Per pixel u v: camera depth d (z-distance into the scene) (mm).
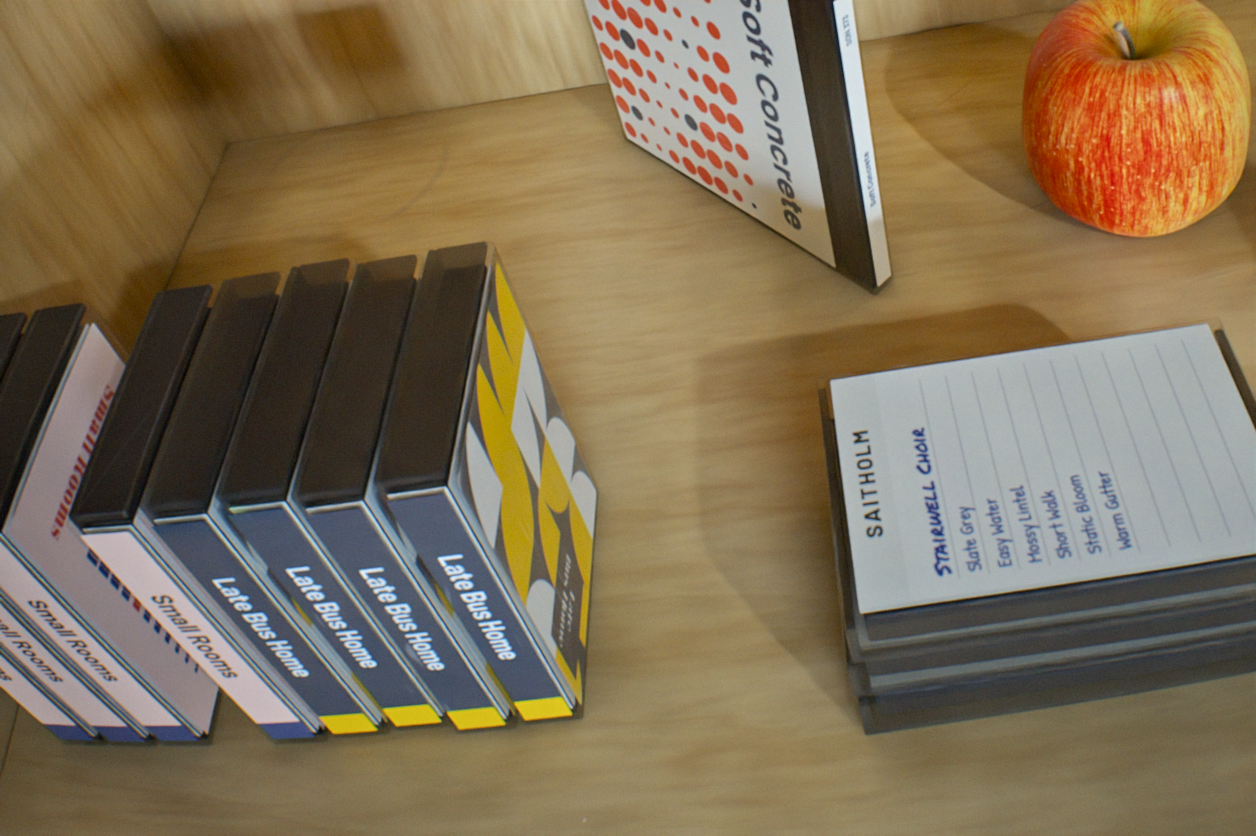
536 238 465
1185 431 298
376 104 537
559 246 459
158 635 314
